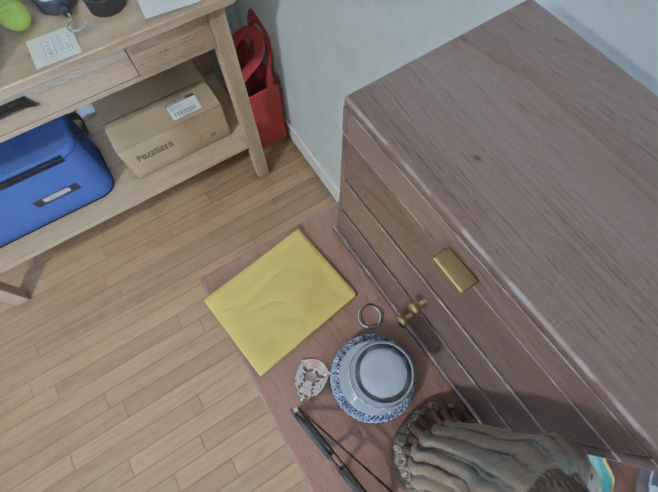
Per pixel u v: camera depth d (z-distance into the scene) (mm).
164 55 901
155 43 867
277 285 469
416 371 434
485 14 486
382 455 403
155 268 1394
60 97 848
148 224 1461
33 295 1360
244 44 1432
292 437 410
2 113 791
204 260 1404
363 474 396
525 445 227
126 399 1228
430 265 306
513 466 214
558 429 269
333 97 1030
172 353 1281
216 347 1287
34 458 1167
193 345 1290
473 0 490
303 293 465
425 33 597
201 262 1401
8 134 851
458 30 537
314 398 424
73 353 1283
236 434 1187
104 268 1396
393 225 328
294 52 1106
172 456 1166
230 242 1430
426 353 433
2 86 743
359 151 308
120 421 1204
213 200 1498
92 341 1298
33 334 1308
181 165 1299
